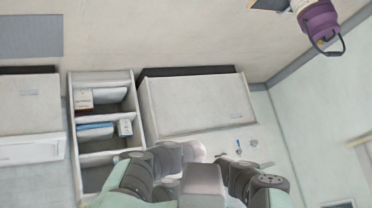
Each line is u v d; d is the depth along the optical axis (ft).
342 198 8.059
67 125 7.322
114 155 6.318
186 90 7.437
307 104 9.313
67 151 7.023
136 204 0.372
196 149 0.781
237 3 5.885
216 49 7.498
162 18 5.676
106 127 6.615
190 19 5.966
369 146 7.951
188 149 0.764
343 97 8.138
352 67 7.877
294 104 9.806
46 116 5.414
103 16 5.121
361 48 7.622
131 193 0.433
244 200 0.652
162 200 0.669
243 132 7.433
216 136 7.048
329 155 8.530
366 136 7.475
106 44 5.953
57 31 5.080
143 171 0.545
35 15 4.538
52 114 5.485
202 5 5.640
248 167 0.732
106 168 7.208
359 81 7.687
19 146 6.199
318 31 3.976
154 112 6.783
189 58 7.557
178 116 7.003
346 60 8.045
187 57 7.476
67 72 6.531
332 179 8.402
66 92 7.165
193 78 7.698
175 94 7.247
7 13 4.310
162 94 7.092
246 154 7.166
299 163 9.581
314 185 8.996
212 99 7.649
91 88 6.849
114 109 8.044
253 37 7.432
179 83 7.444
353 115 7.844
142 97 7.231
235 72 8.586
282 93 10.299
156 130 6.508
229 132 7.256
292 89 9.883
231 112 7.714
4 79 5.343
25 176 6.310
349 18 7.881
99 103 7.426
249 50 8.080
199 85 7.677
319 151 8.865
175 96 7.221
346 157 8.006
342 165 8.114
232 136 7.239
